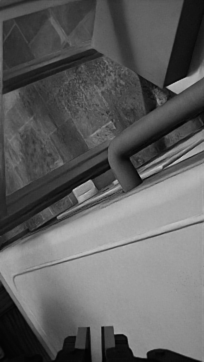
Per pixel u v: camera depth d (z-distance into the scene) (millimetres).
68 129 1821
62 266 471
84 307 480
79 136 1790
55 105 1811
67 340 227
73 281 469
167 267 343
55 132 1897
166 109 302
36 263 517
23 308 625
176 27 940
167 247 332
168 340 391
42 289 540
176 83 1139
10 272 593
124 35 1053
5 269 602
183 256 324
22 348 743
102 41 1113
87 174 861
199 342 359
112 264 398
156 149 1518
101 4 1057
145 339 419
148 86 1416
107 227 377
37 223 2406
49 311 558
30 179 2236
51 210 2229
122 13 1025
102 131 1676
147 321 401
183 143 709
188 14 940
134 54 1059
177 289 347
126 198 358
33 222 2432
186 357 185
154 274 360
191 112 291
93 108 1652
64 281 485
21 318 758
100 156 884
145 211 332
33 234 589
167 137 1457
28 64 1102
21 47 1797
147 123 320
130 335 436
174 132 1426
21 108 2003
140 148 970
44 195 789
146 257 357
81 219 416
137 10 991
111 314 443
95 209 412
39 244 491
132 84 1459
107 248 389
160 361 183
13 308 756
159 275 355
